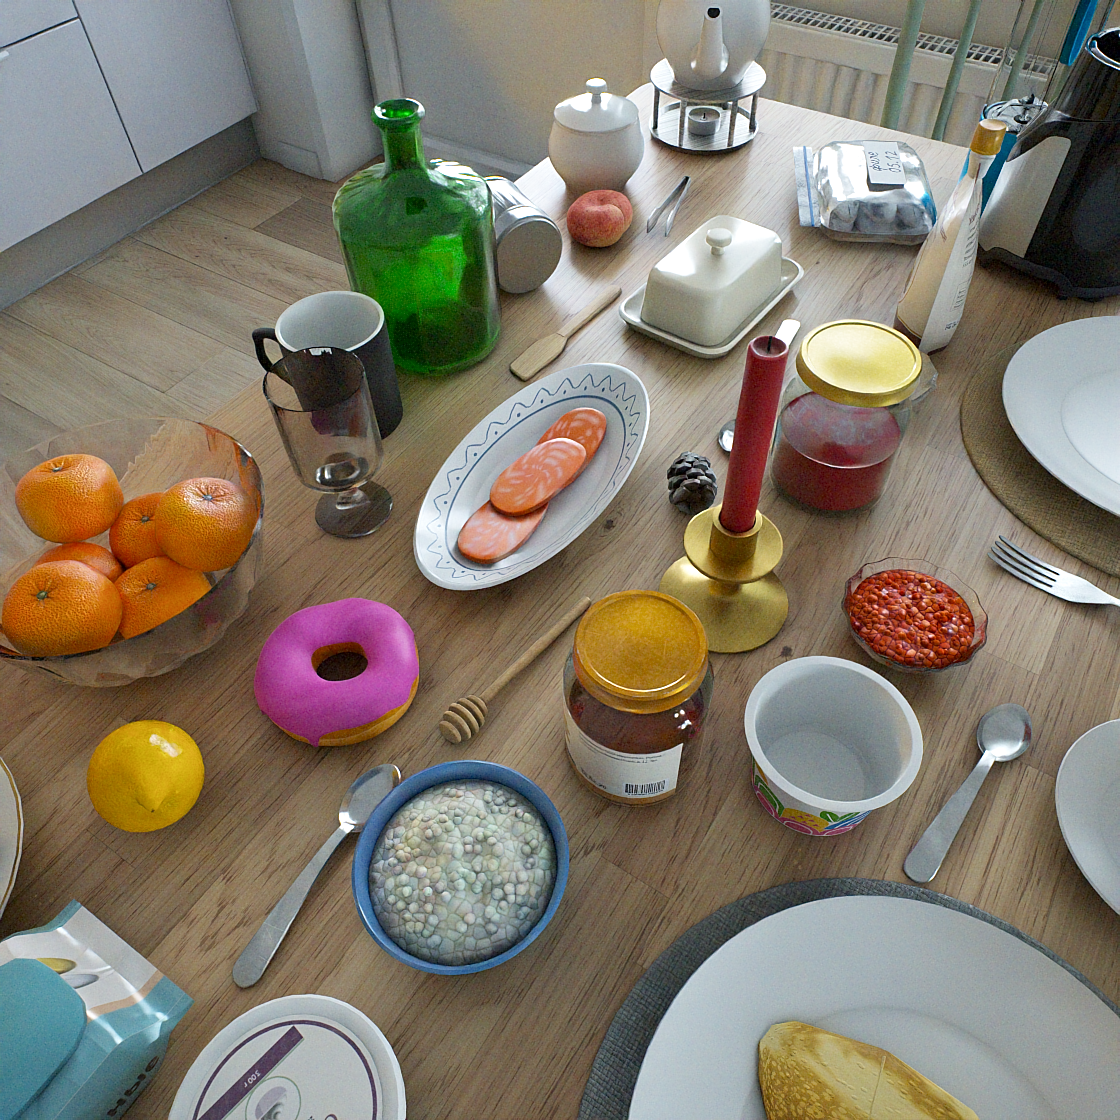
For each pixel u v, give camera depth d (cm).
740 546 55.1
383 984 46.7
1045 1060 42.3
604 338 80.6
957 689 57.0
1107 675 57.4
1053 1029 42.8
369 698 53.3
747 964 44.6
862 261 87.3
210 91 230.7
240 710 57.2
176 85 222.2
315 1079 36.5
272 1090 36.3
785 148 101.9
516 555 63.7
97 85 206.0
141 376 197.1
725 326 78.0
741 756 54.4
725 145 102.0
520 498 65.5
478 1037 45.0
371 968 47.2
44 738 56.3
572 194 96.6
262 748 55.5
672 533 65.8
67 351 203.3
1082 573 62.6
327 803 53.1
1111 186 74.2
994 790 52.7
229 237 232.1
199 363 199.5
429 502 64.4
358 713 53.0
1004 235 82.1
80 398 192.8
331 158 243.8
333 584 63.5
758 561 56.1
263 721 56.7
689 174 98.7
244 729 56.3
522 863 45.4
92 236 225.7
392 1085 36.2
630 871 50.1
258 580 63.9
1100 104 71.3
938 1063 43.0
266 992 46.6
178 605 55.6
